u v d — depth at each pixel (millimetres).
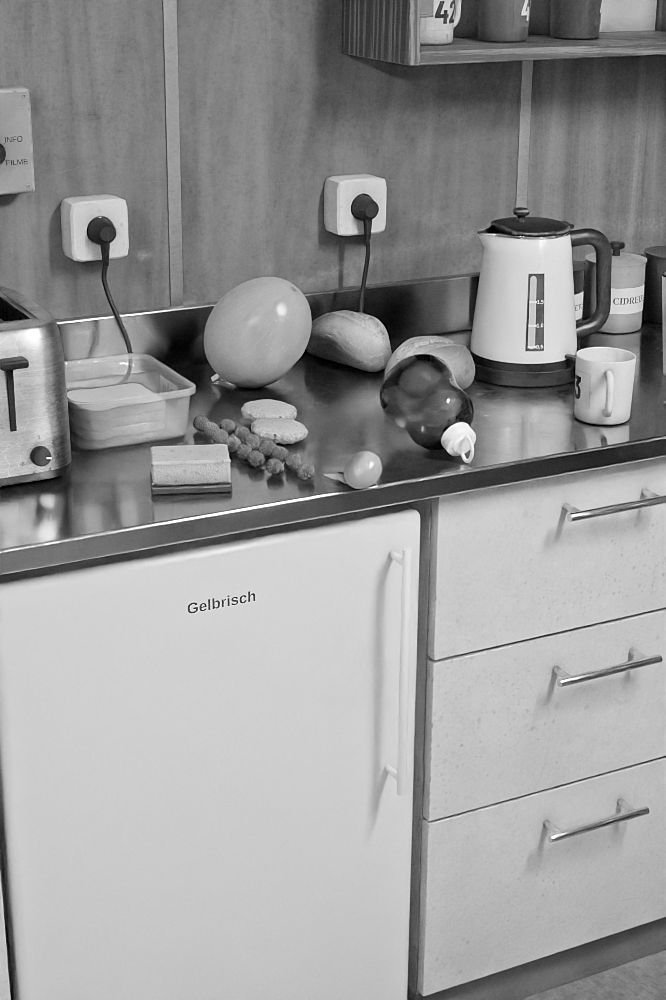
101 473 2022
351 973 2250
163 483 1949
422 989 2332
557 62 2628
